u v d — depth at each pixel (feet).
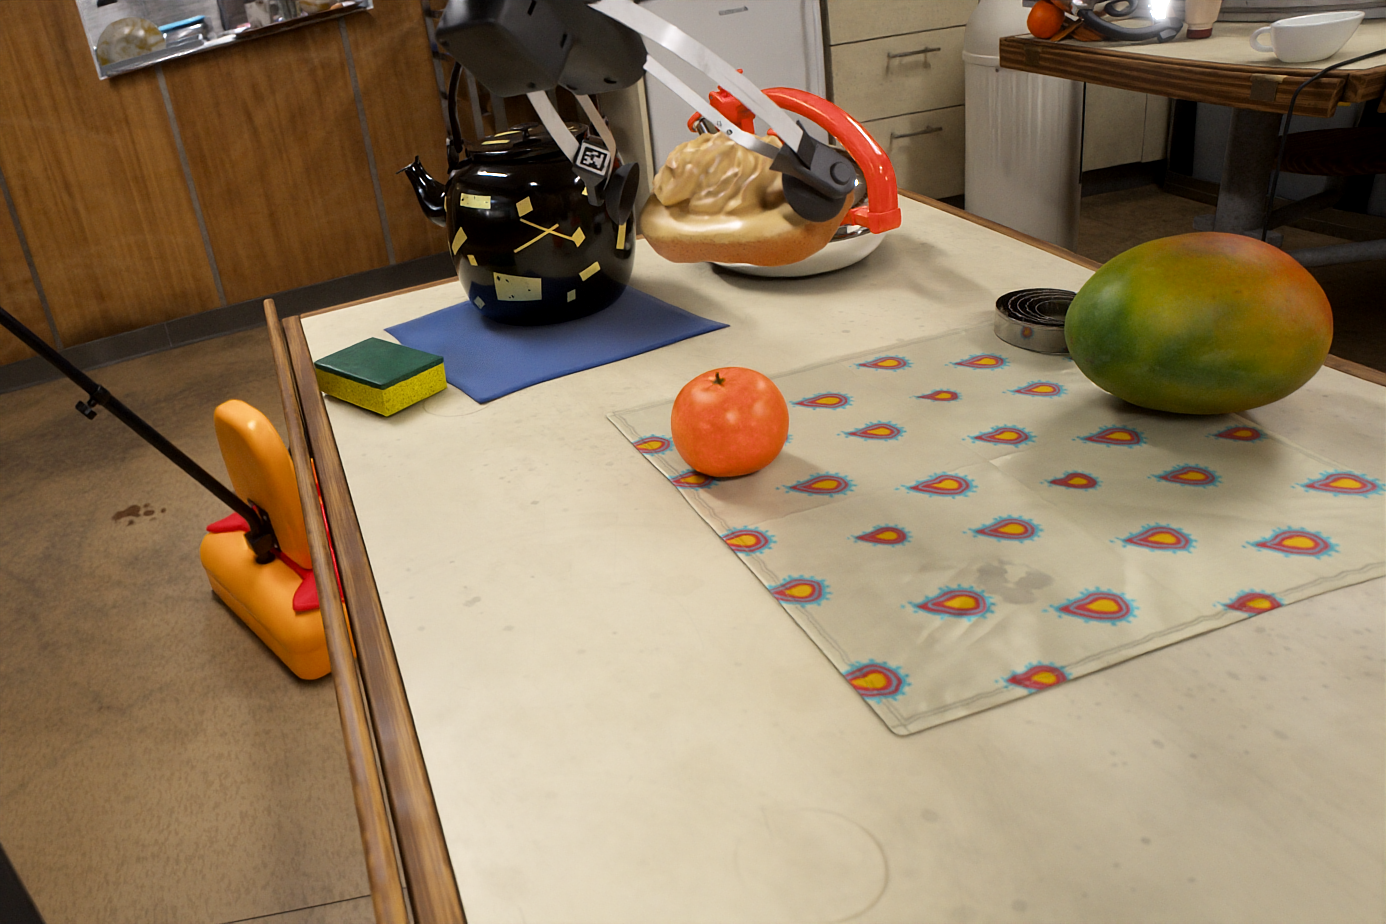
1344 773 1.077
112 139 10.557
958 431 2.005
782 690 1.545
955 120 8.694
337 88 10.345
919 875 1.190
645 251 3.460
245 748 5.481
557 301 2.956
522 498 2.254
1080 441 1.850
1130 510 1.630
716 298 2.951
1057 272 2.544
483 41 1.410
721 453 1.998
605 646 1.757
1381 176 6.760
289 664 5.863
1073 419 1.921
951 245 2.882
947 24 8.242
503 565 2.052
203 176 10.779
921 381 2.227
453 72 2.961
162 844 5.013
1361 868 0.976
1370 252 4.684
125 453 9.403
